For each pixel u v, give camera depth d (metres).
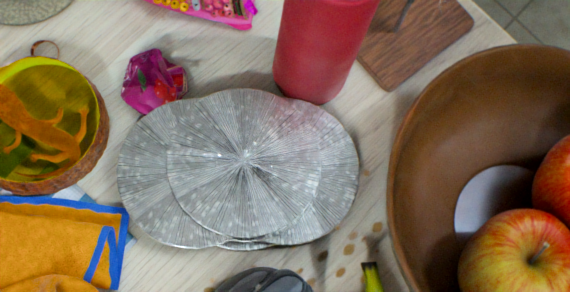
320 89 0.528
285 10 0.461
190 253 0.544
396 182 0.514
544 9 1.367
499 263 0.459
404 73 0.557
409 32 0.562
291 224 0.530
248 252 0.544
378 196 0.550
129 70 0.551
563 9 1.368
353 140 0.557
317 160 0.531
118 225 0.543
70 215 0.545
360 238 0.545
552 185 0.478
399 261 0.468
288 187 0.528
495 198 0.542
